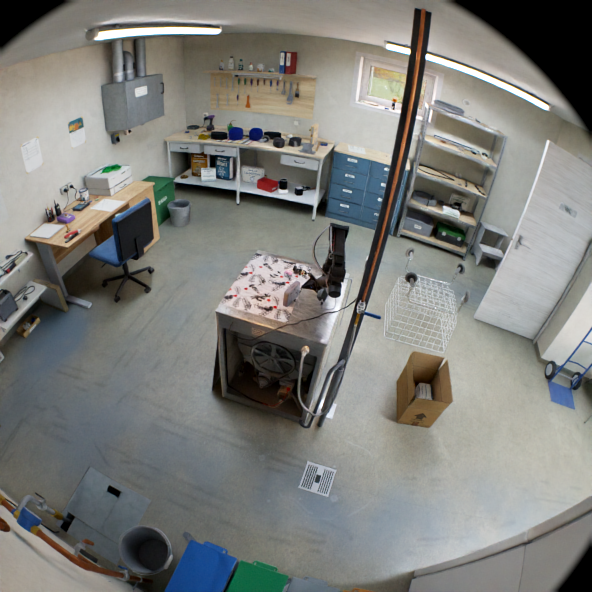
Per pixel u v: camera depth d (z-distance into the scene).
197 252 3.643
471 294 3.420
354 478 2.077
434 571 1.362
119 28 1.258
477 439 2.237
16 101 1.801
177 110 4.021
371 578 1.618
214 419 2.346
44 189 2.598
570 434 2.182
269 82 3.535
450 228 3.877
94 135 2.895
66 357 2.631
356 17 1.125
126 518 1.827
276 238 3.877
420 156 3.235
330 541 1.796
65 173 2.768
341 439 2.270
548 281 2.468
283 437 2.274
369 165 3.570
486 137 2.986
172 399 2.435
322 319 1.813
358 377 2.623
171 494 1.966
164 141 4.083
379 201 3.849
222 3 1.012
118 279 3.197
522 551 0.779
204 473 2.078
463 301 2.398
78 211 2.864
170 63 3.368
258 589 1.116
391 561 1.683
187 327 2.907
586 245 2.012
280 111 3.803
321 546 1.775
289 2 0.959
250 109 3.902
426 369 2.421
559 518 0.671
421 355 2.345
